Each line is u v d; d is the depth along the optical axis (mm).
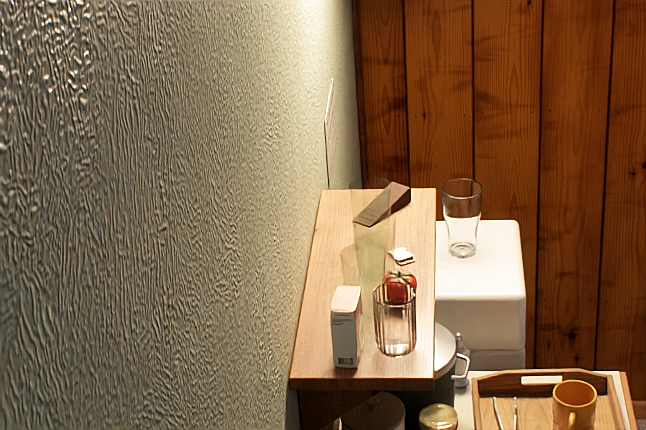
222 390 1355
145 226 1029
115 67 945
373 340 1935
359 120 3345
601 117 3298
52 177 792
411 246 2166
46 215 779
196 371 1222
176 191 1144
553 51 3216
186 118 1192
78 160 847
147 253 1034
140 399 1005
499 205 3460
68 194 824
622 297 3579
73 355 831
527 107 3302
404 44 3247
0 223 699
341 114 2857
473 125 3348
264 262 1668
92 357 874
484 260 2680
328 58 2568
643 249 3492
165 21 1111
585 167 3377
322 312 2010
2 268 702
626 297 3578
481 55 3238
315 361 1898
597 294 3582
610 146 3339
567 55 3218
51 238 788
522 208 3459
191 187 1209
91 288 874
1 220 701
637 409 3760
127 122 976
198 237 1241
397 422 2224
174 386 1123
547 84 3264
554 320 3640
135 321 992
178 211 1151
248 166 1551
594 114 3296
